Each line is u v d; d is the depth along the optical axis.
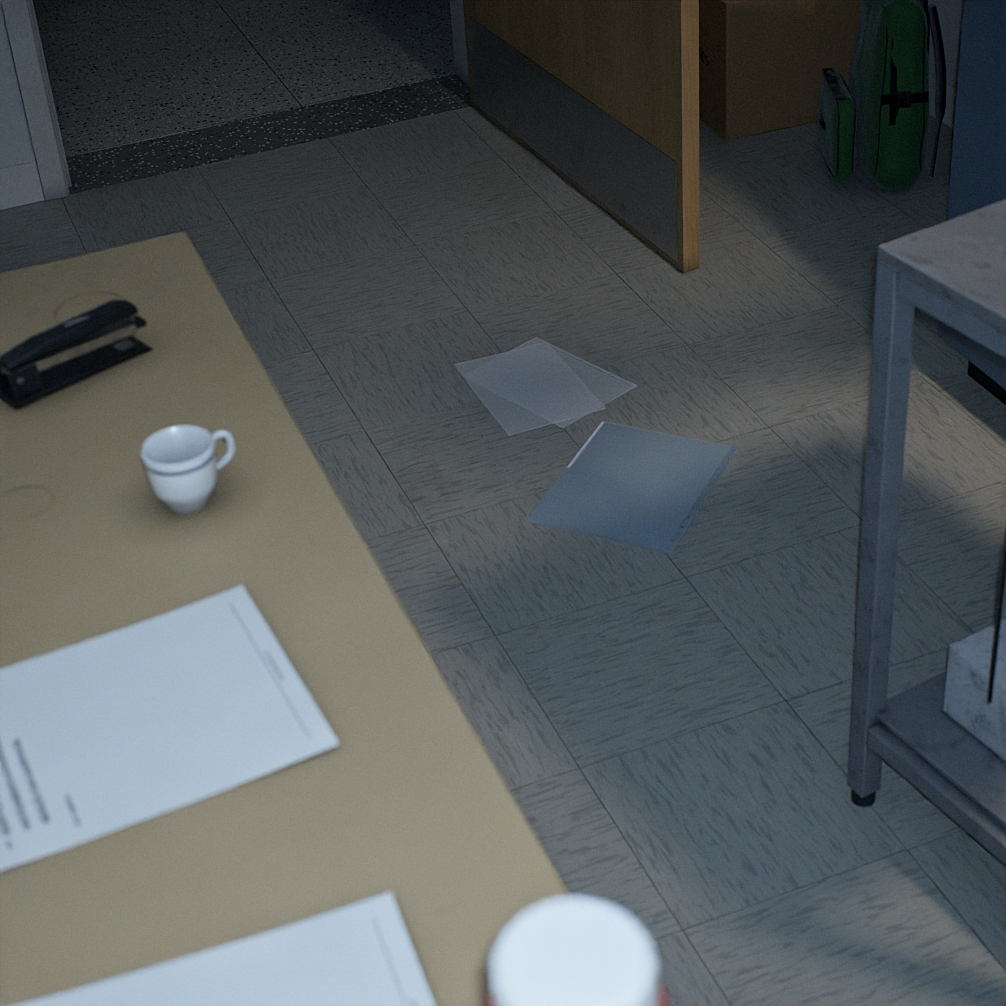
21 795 1.270
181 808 1.250
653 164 3.406
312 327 3.367
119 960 1.142
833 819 2.255
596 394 3.107
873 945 2.089
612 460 2.939
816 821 2.254
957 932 2.096
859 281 3.367
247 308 3.444
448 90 4.248
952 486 2.816
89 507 1.559
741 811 2.277
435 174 3.876
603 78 3.494
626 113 3.449
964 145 2.785
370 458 2.993
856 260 3.434
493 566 2.729
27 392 1.704
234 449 1.619
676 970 2.079
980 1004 2.011
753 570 2.677
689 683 2.482
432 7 4.709
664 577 2.678
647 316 3.314
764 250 3.492
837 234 3.525
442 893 1.170
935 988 2.033
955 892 2.145
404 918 1.155
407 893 1.172
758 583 2.651
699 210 3.650
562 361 3.205
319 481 1.568
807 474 2.869
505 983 0.717
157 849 1.220
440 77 4.317
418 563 2.748
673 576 2.679
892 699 2.204
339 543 1.491
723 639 2.553
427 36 4.542
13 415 1.693
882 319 1.890
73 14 4.854
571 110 3.665
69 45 4.664
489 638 2.590
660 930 2.129
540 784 2.341
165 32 4.694
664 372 3.151
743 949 2.097
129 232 3.747
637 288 3.403
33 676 1.377
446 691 1.331
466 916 1.153
